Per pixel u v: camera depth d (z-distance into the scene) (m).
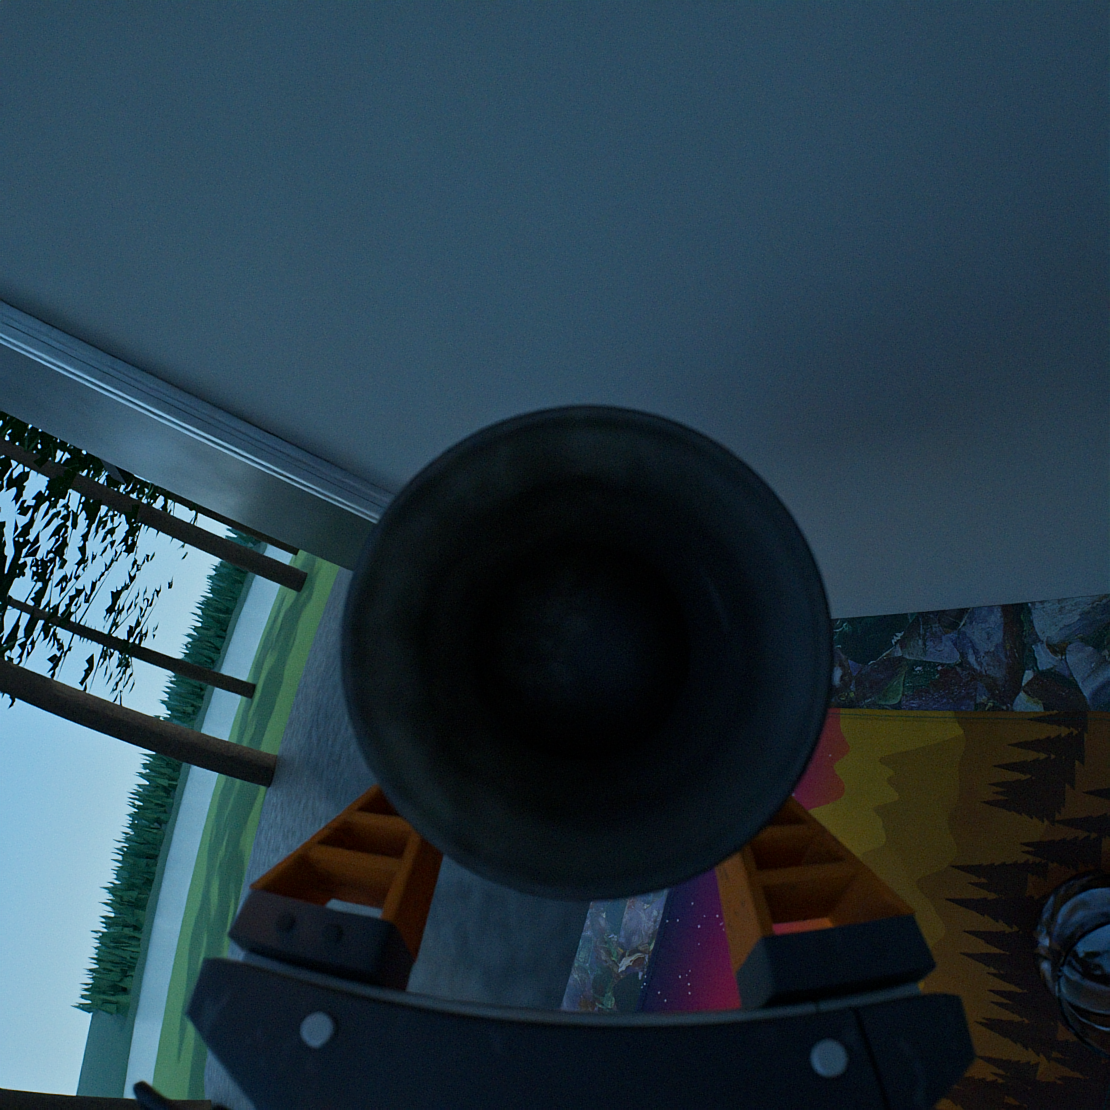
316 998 0.061
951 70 0.052
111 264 0.155
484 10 0.068
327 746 4.053
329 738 4.088
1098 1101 0.086
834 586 0.290
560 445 0.090
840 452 0.173
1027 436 0.125
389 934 0.080
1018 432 0.126
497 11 0.067
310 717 5.013
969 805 0.211
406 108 0.092
